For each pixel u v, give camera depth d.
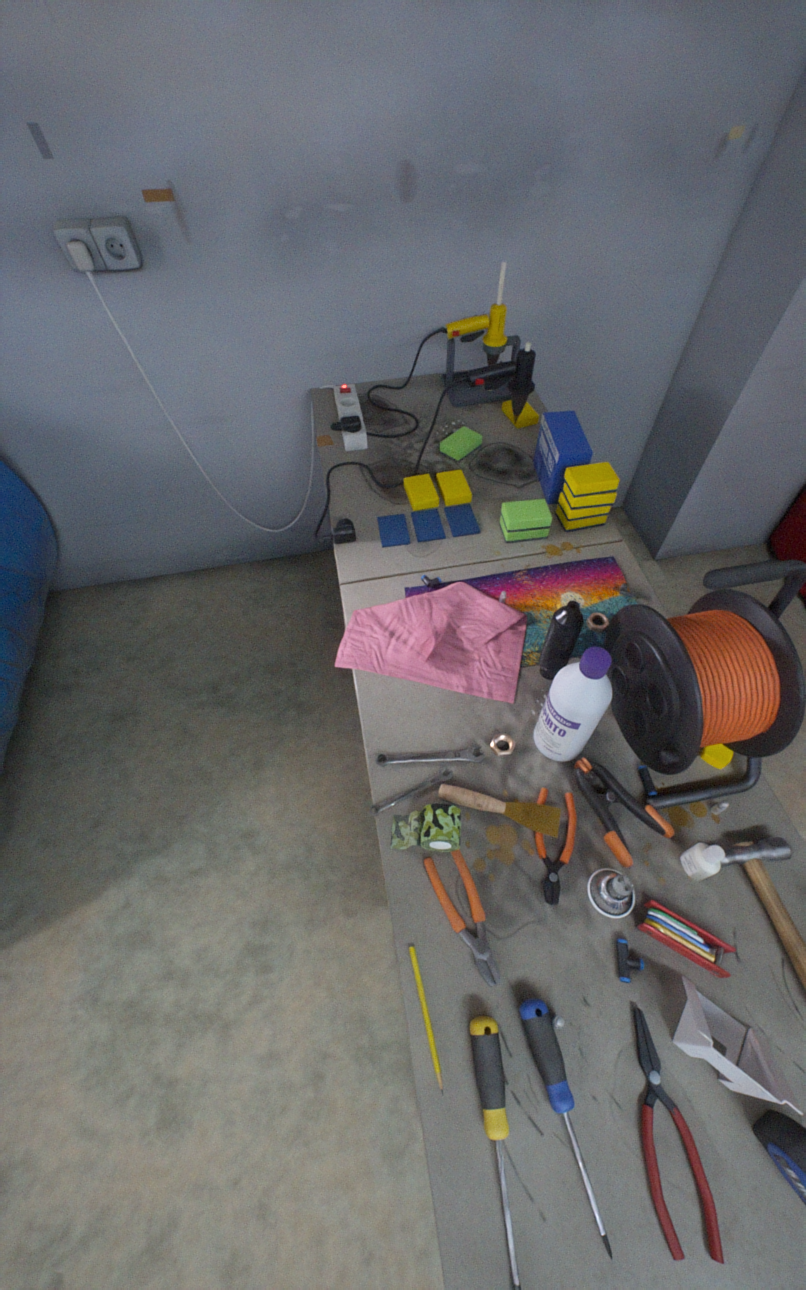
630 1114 0.619
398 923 0.728
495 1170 0.596
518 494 1.215
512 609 1.009
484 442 1.326
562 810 0.810
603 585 1.056
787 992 0.681
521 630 0.997
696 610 0.817
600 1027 0.661
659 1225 0.575
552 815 0.792
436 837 0.733
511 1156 0.601
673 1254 0.560
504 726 0.891
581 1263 0.562
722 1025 0.660
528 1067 0.641
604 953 0.704
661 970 0.693
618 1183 0.590
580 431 1.129
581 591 1.048
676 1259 0.557
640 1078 0.635
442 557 1.109
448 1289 0.554
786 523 1.951
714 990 0.681
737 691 0.671
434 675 0.946
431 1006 0.675
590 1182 0.583
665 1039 0.655
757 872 0.737
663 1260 0.564
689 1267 0.562
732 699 0.671
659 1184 0.583
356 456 1.305
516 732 0.884
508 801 0.820
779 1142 0.572
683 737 0.676
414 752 0.868
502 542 1.130
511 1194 0.586
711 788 0.807
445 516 1.178
